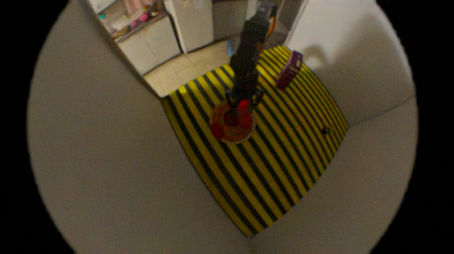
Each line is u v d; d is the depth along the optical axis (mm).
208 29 1511
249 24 190
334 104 611
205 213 273
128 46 1033
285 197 447
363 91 346
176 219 152
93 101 103
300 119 568
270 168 493
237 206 441
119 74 220
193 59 1803
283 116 571
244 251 240
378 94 234
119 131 152
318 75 661
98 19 89
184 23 1199
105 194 65
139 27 905
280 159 505
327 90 646
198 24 1332
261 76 645
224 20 1559
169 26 1188
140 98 321
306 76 670
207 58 1808
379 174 116
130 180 120
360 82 345
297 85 638
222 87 614
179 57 1829
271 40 1407
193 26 1324
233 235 299
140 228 76
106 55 162
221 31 1780
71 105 56
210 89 610
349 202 178
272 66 676
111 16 652
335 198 258
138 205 103
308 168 487
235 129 481
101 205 51
